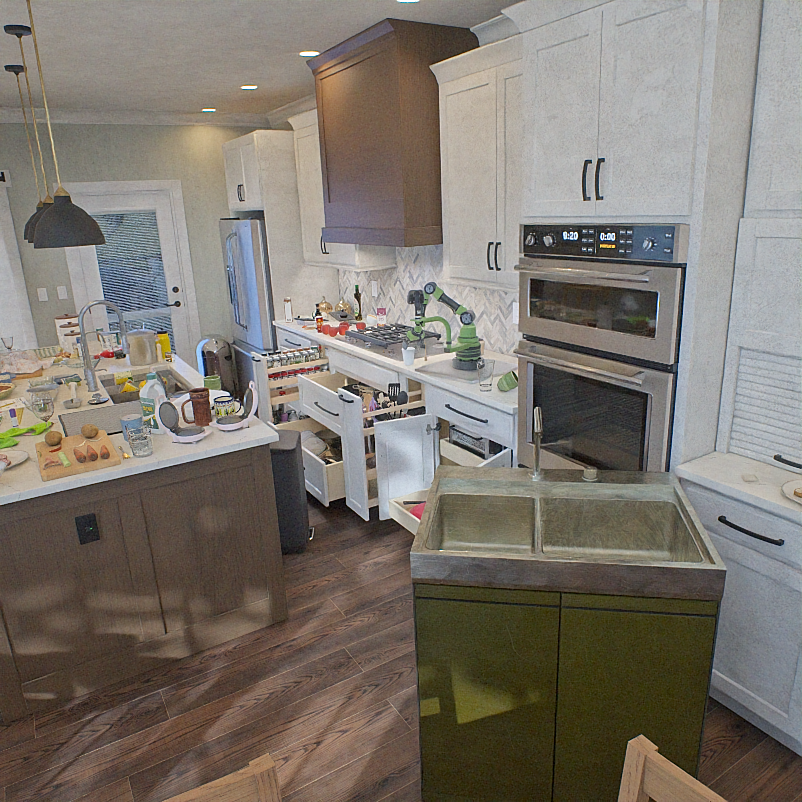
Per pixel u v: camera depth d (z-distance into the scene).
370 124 3.638
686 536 1.823
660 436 2.184
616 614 1.657
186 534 2.582
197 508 2.582
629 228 2.140
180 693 2.486
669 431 2.190
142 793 2.051
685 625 1.632
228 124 6.080
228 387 6.280
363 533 3.665
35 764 2.173
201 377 3.625
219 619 2.740
